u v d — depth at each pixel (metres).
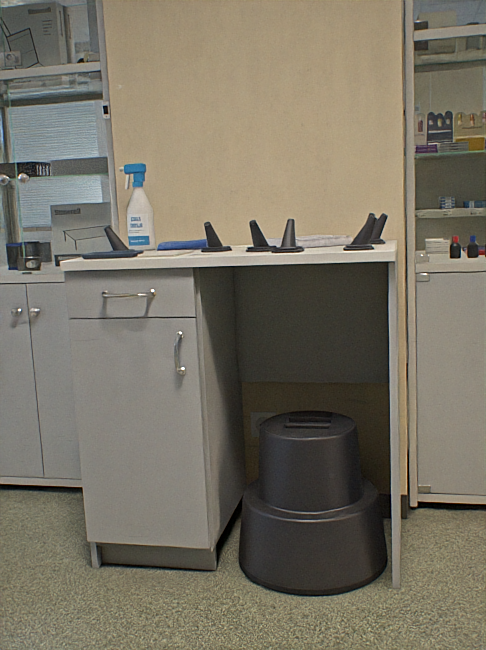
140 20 2.236
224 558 2.110
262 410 2.363
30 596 1.952
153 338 1.910
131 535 2.023
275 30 2.154
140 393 1.945
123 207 2.349
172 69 2.240
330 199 2.203
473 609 1.791
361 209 2.188
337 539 1.878
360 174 2.171
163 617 1.821
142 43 2.246
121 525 2.025
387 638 1.690
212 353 1.995
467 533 2.193
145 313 1.903
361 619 1.771
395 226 2.175
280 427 1.995
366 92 2.128
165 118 2.270
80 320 1.947
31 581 2.031
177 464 1.957
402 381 2.248
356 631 1.723
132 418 1.962
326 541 1.873
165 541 2.004
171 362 1.911
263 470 1.988
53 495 2.643
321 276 2.186
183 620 1.803
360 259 1.745
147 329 1.910
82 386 1.979
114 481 2.006
